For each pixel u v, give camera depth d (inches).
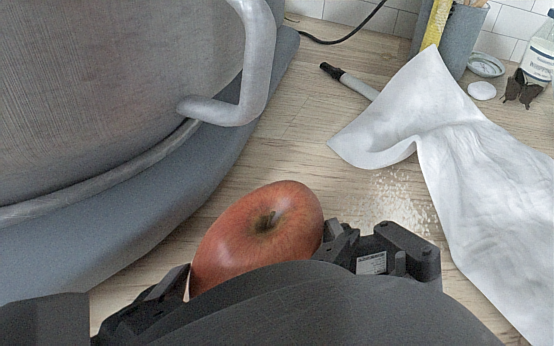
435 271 3.91
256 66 4.59
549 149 13.49
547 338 5.99
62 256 4.53
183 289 4.74
